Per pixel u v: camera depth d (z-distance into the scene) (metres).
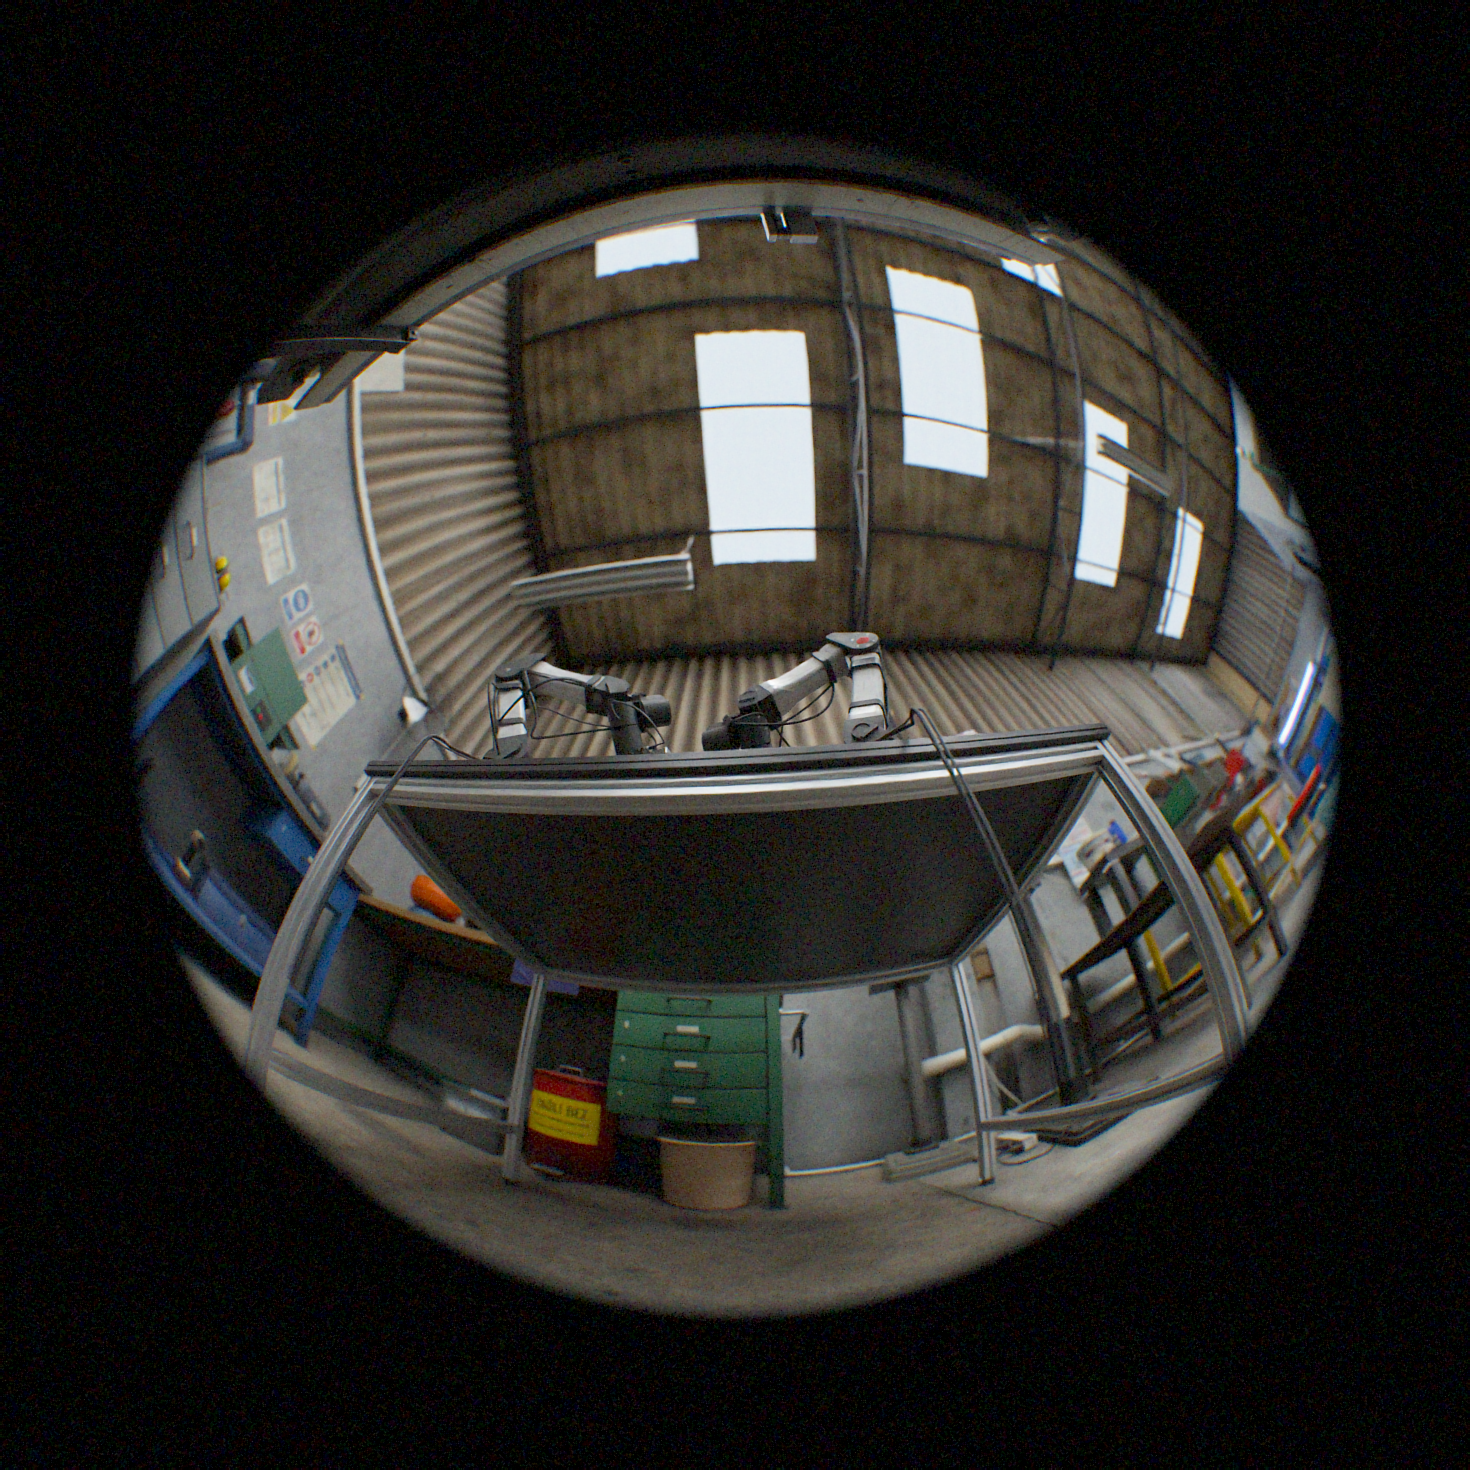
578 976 0.890
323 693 1.262
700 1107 0.711
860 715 0.628
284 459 0.599
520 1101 0.544
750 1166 0.577
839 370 2.666
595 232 0.158
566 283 1.849
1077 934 1.456
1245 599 2.381
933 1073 1.010
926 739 0.443
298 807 0.739
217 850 0.448
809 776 0.430
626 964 0.821
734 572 3.952
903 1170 0.516
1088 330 1.435
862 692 0.687
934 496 3.360
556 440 3.063
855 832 0.507
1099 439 1.477
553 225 0.117
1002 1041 1.024
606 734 3.453
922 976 1.259
